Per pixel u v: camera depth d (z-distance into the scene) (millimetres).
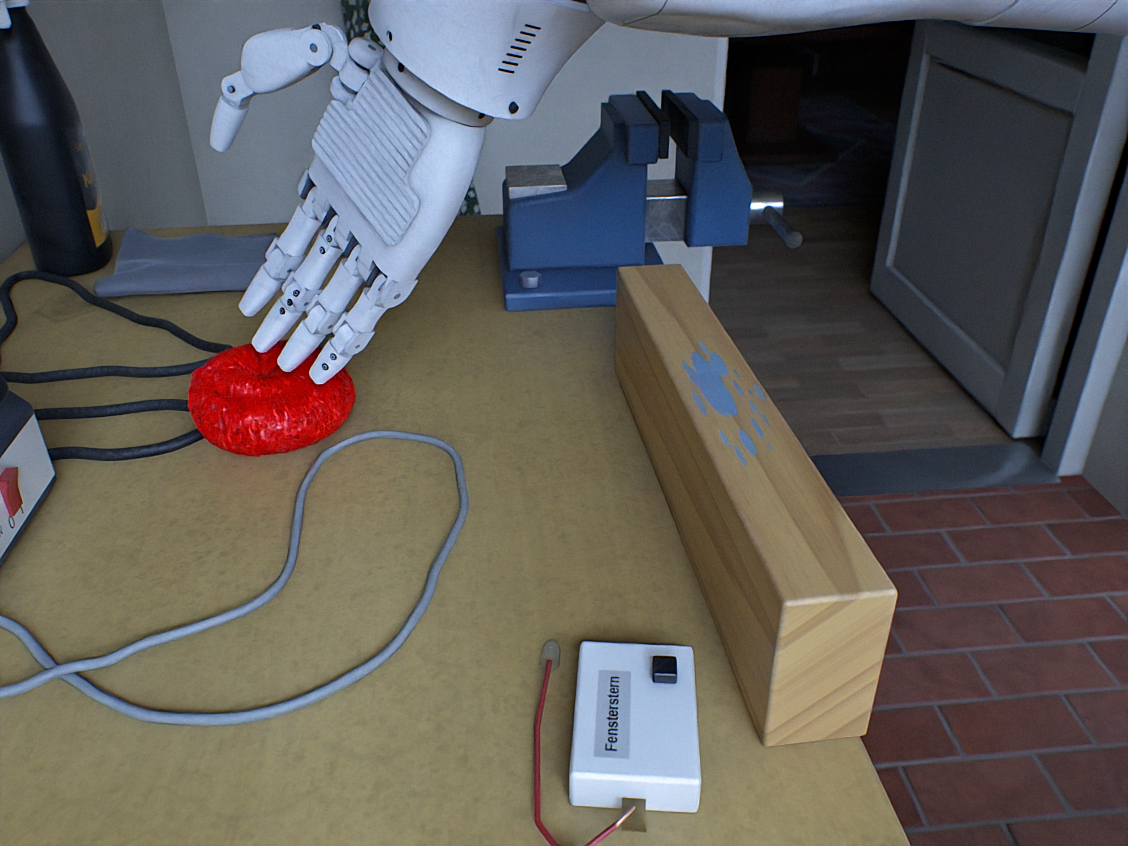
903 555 1790
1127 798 1324
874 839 311
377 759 341
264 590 421
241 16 1261
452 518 465
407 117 403
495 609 409
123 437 534
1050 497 1945
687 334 481
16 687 365
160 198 1190
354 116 421
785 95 4090
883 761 1384
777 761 338
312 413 499
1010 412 2119
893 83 5486
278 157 1359
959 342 2327
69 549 447
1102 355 1862
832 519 346
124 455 510
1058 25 353
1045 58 1924
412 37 361
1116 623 1625
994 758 1388
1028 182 2030
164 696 368
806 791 328
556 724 354
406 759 341
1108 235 1798
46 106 684
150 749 346
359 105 419
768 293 2867
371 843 312
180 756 343
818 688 330
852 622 316
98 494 486
